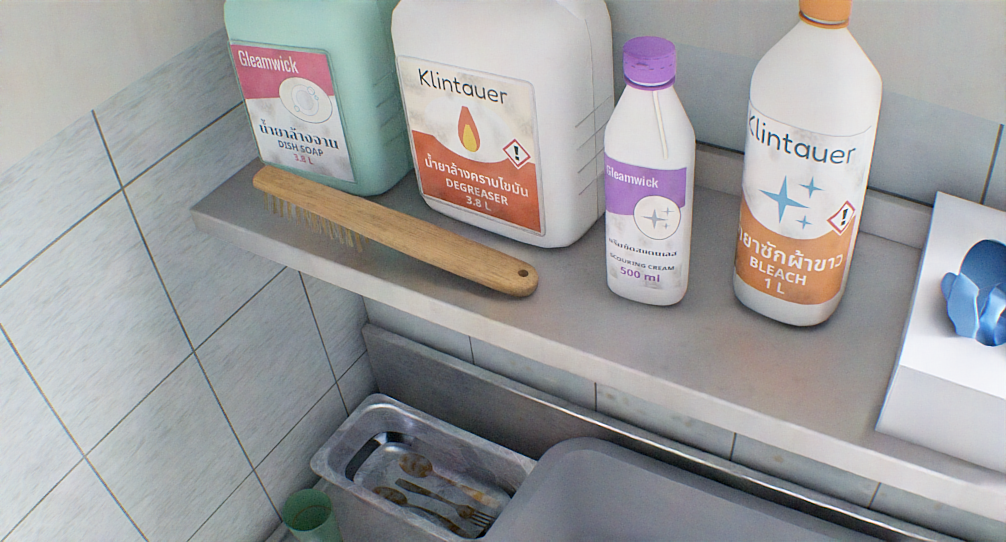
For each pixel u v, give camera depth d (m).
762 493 0.966
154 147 0.831
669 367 0.594
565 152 0.643
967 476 0.477
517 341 0.651
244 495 1.125
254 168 0.879
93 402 0.844
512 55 0.596
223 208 0.824
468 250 0.685
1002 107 0.550
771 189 0.545
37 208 0.718
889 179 0.655
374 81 0.731
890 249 0.666
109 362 0.853
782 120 0.508
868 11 0.575
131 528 0.938
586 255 0.703
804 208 0.536
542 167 0.652
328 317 1.192
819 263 0.561
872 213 0.670
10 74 0.646
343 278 0.738
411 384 1.270
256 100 0.784
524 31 0.584
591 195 0.698
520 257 0.710
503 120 0.639
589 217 0.709
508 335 0.653
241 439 1.091
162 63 0.805
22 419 0.757
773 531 0.947
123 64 0.760
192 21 0.821
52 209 0.735
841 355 0.580
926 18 0.548
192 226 0.914
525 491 1.016
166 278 0.900
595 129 0.664
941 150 0.608
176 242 0.899
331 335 1.210
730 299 0.642
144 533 0.960
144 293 0.876
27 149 0.689
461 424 1.262
